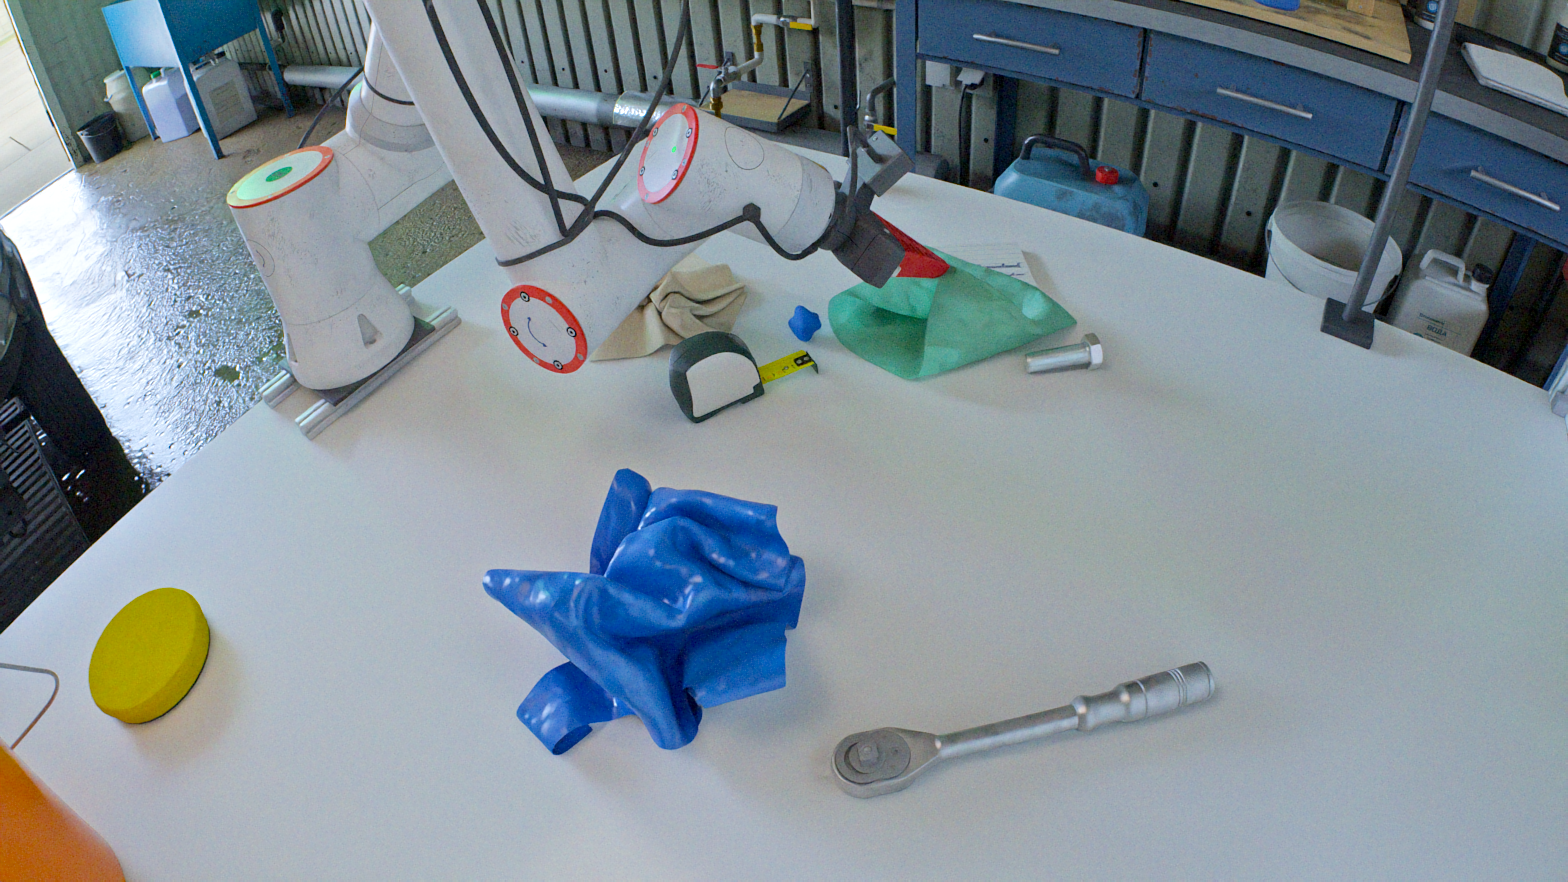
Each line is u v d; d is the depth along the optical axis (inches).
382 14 17.88
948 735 19.47
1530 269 55.10
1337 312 31.28
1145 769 19.12
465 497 27.17
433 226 102.25
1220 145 67.21
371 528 26.35
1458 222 57.37
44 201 145.99
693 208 23.61
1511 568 21.91
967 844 18.23
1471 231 57.29
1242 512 24.73
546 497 26.98
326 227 27.28
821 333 32.35
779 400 29.71
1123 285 33.80
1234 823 17.77
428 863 18.15
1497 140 35.68
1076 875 17.40
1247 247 71.77
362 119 27.92
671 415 29.48
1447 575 22.10
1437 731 18.51
